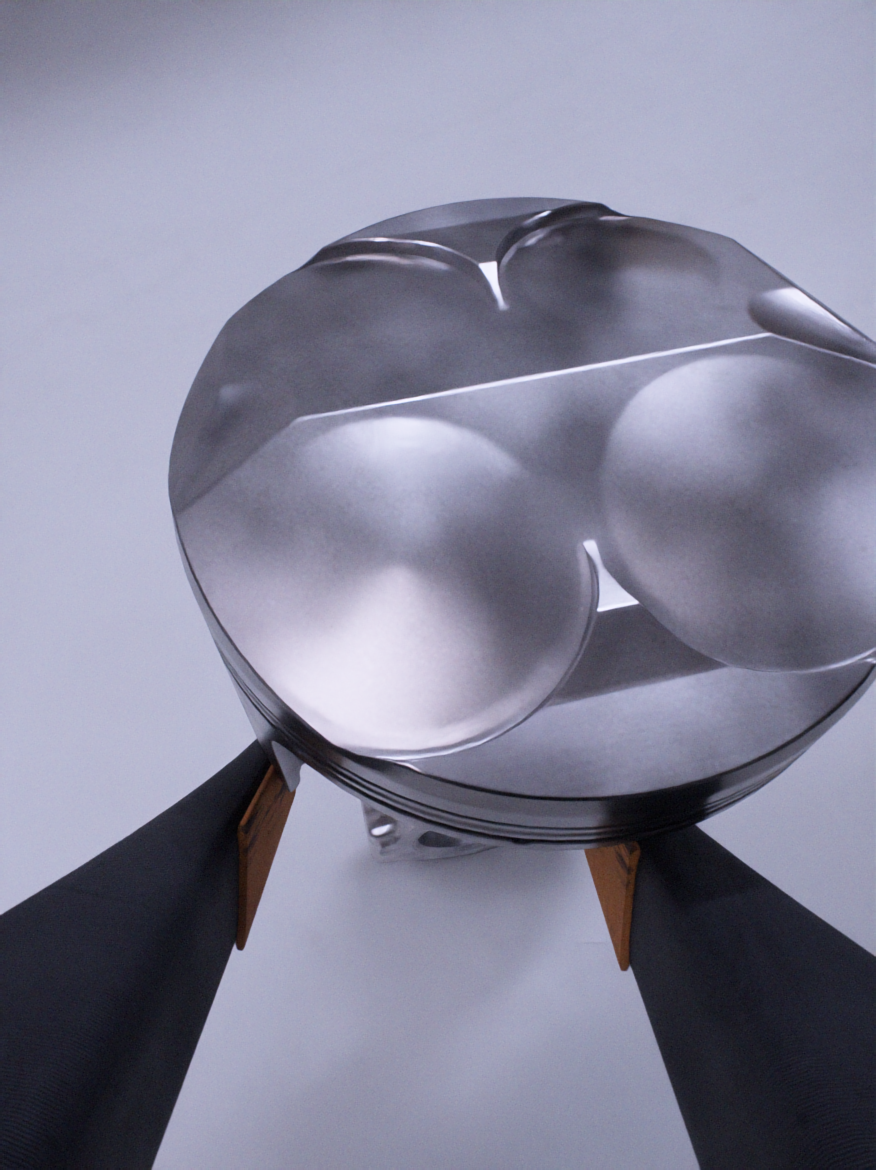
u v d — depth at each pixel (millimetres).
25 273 370
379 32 442
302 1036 234
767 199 379
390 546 99
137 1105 76
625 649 95
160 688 281
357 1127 225
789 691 94
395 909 248
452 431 104
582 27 439
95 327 355
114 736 274
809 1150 66
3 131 413
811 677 95
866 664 96
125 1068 73
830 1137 65
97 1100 68
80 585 300
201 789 123
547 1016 235
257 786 128
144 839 106
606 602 96
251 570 98
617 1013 235
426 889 251
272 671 95
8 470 323
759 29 434
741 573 100
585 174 389
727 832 256
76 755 272
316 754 100
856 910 245
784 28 434
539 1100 226
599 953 242
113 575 301
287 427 104
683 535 101
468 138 403
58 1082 66
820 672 95
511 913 247
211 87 425
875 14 437
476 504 101
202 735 274
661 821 96
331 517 100
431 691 95
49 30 449
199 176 395
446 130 406
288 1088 229
